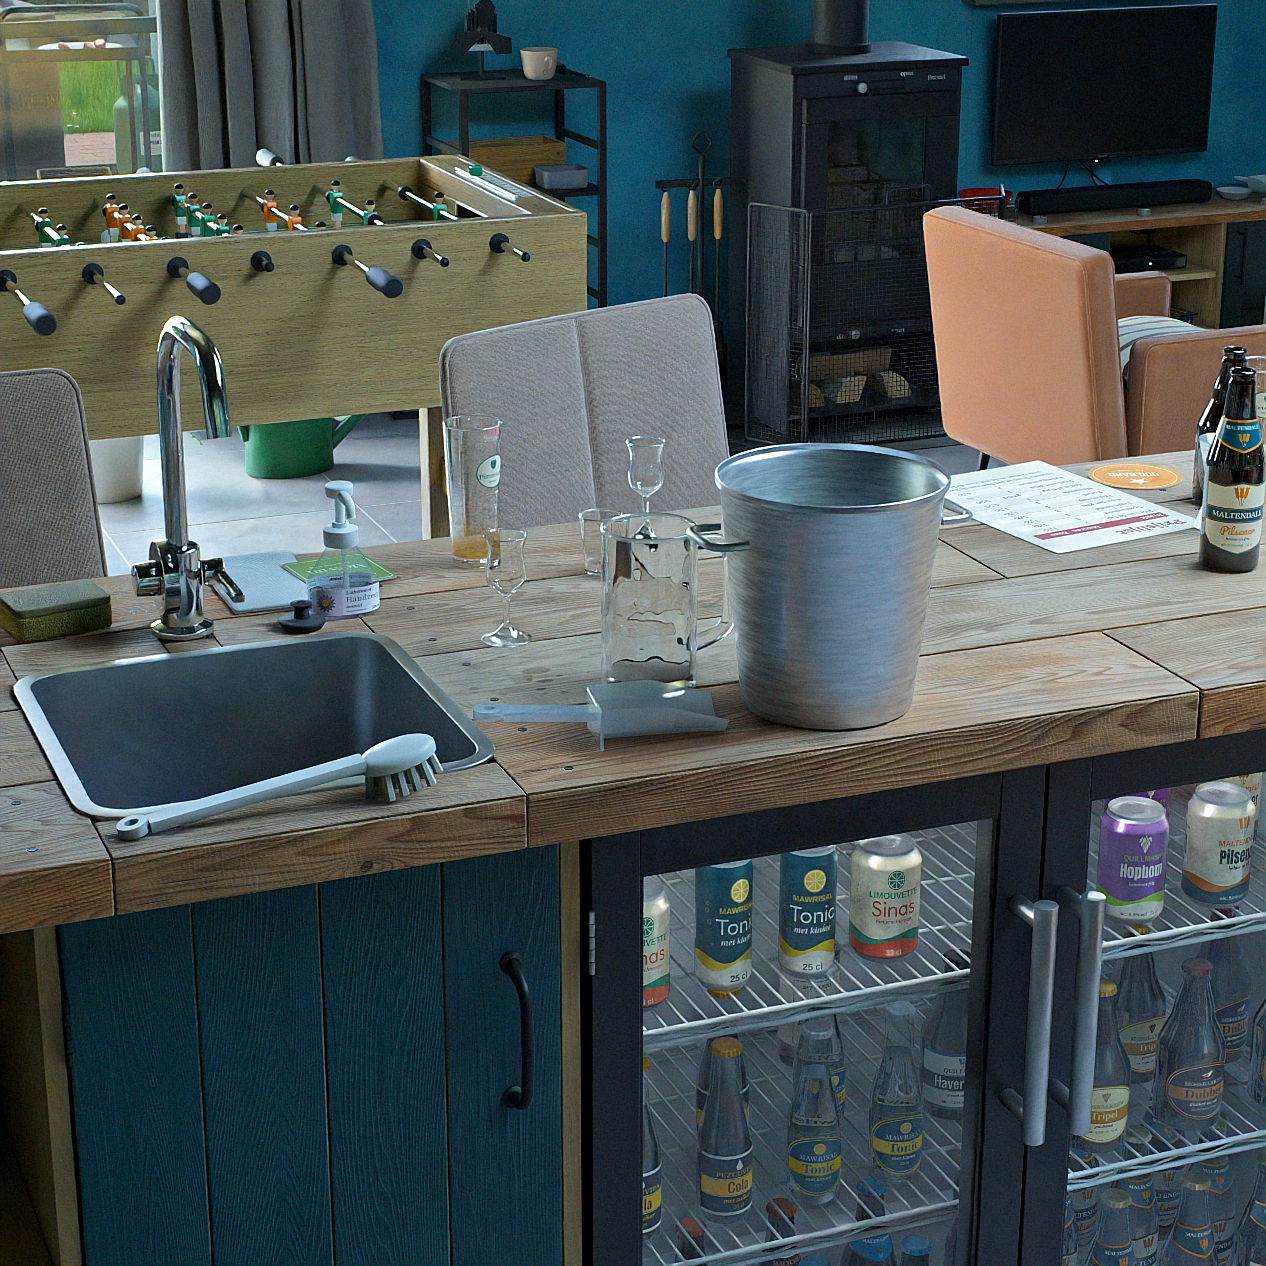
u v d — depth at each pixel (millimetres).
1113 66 7605
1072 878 2415
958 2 7503
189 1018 2116
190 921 2091
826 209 6467
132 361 4638
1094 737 2337
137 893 2032
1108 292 5139
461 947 2192
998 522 2852
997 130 7527
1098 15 7535
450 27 6962
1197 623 2537
